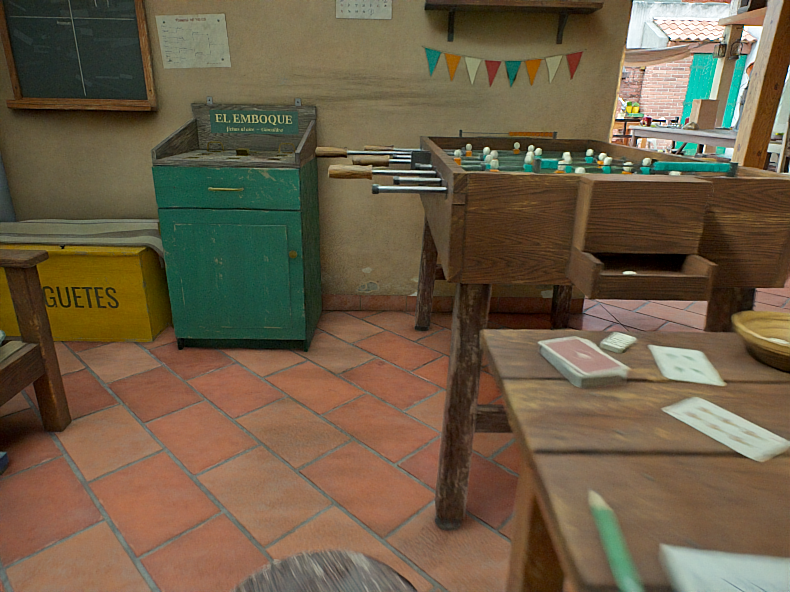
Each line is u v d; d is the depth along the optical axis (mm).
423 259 2339
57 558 1230
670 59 8077
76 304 2263
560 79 2359
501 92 2376
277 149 2436
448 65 2331
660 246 1031
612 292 989
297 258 2104
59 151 2449
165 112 2394
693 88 11657
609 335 705
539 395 555
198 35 2284
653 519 391
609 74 2354
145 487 1459
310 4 2247
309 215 2255
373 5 2247
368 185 2517
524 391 562
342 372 2111
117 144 2441
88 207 2542
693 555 347
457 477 1293
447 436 1264
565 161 1579
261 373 2084
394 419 1799
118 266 2206
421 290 2406
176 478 1496
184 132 2249
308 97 2377
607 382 578
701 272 998
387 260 2648
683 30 11487
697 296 993
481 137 2222
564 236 1096
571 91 2377
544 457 458
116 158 2463
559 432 492
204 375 2059
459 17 2269
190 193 2010
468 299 1176
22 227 2389
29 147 2442
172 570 1205
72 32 2262
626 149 1853
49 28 2255
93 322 2294
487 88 2370
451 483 1297
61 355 2194
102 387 1958
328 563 685
